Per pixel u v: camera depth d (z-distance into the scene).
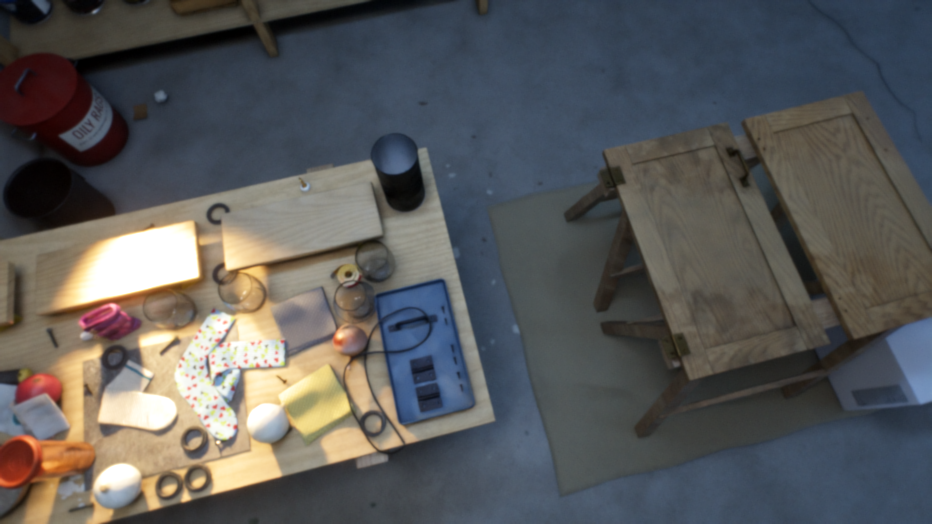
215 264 1.262
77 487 1.107
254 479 1.110
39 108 1.868
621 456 1.810
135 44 2.111
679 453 1.812
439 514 1.759
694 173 1.333
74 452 1.069
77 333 1.212
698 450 1.815
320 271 1.255
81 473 1.111
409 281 1.245
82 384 1.175
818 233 1.274
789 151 1.351
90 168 2.179
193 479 1.111
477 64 2.329
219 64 2.338
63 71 1.920
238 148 2.204
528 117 2.241
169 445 1.131
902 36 2.360
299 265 1.260
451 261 1.260
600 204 2.110
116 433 1.139
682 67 2.316
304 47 2.364
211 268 1.259
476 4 2.422
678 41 2.360
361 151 2.195
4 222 1.914
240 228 1.217
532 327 1.954
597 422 1.847
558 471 1.797
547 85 2.291
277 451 1.128
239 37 2.384
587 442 1.826
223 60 2.345
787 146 1.355
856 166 1.336
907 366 1.559
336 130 2.228
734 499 1.767
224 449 1.127
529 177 2.151
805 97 2.263
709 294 1.233
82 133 2.005
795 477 1.787
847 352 1.520
